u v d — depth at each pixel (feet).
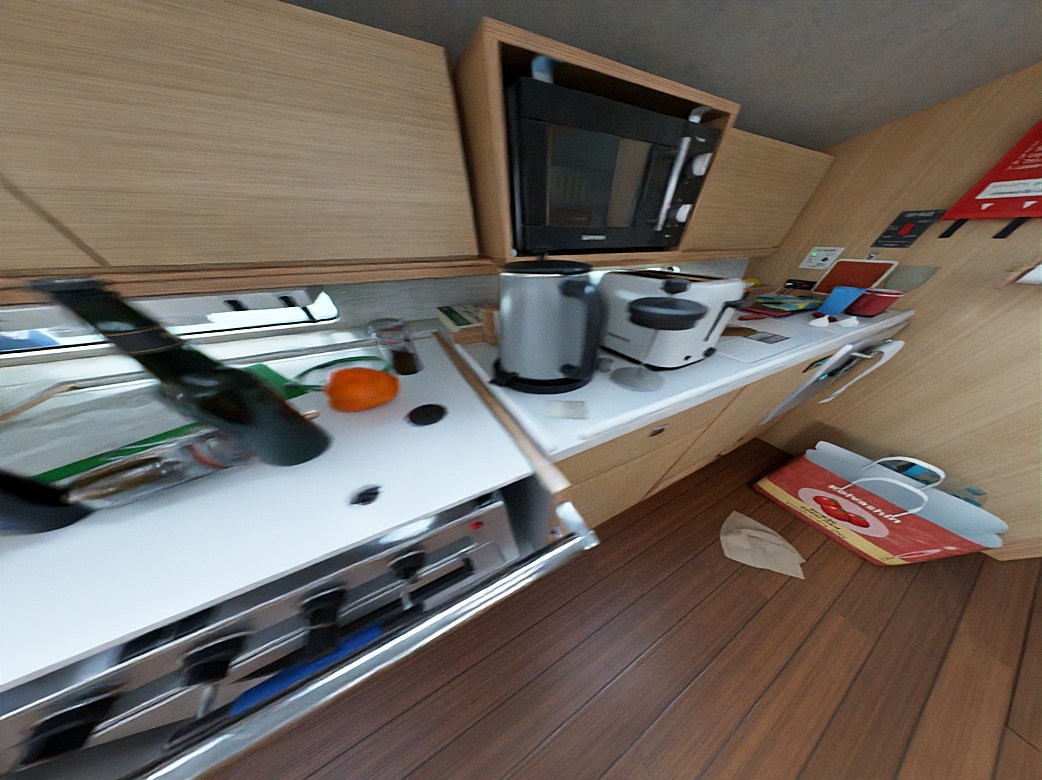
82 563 0.624
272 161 1.100
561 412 1.121
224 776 1.707
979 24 1.451
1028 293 2.153
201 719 0.879
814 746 1.806
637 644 2.256
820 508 2.994
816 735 1.846
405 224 1.446
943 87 1.955
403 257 1.550
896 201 2.492
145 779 0.446
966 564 2.803
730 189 2.310
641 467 1.846
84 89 0.839
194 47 0.871
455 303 2.435
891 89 1.905
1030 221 2.037
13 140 0.843
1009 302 2.233
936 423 2.831
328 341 1.886
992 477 2.667
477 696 2.002
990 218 2.093
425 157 1.299
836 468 3.195
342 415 1.136
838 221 2.837
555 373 1.214
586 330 0.885
